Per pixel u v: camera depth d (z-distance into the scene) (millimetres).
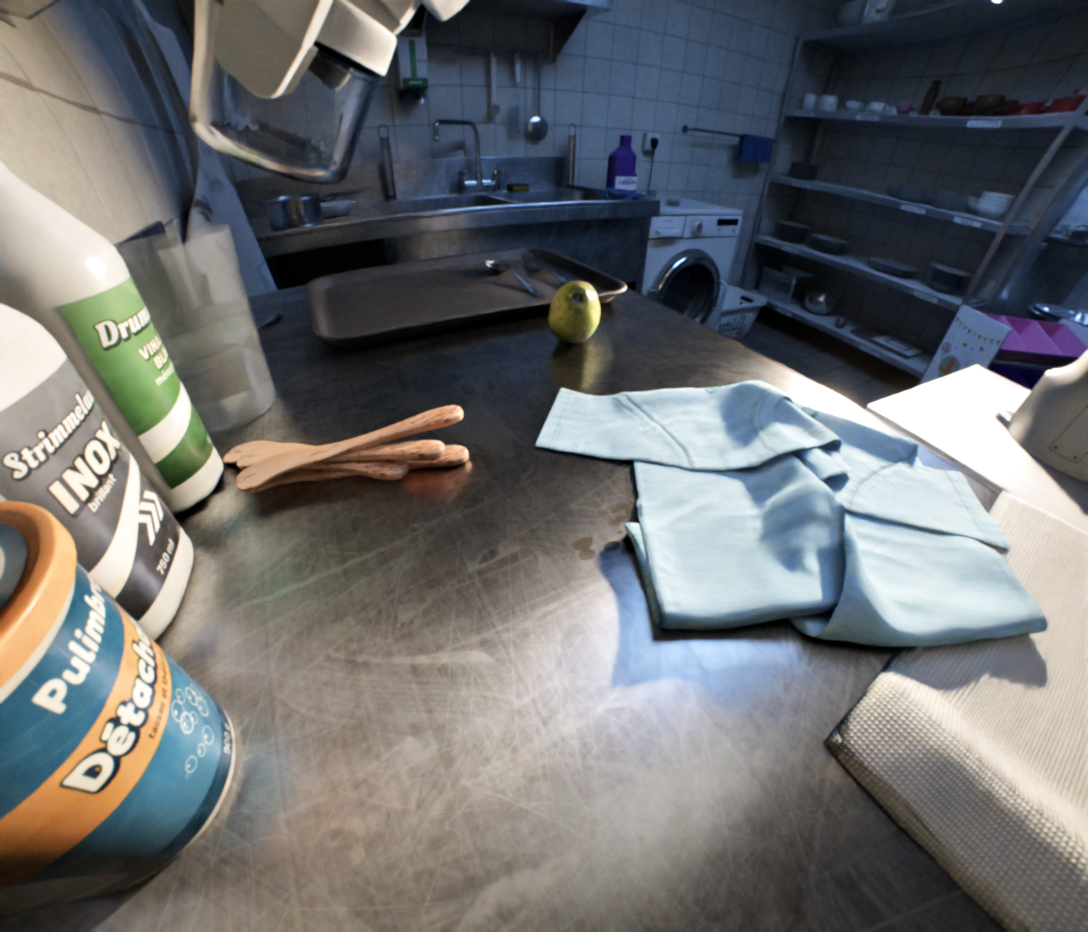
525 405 404
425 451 304
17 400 136
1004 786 148
